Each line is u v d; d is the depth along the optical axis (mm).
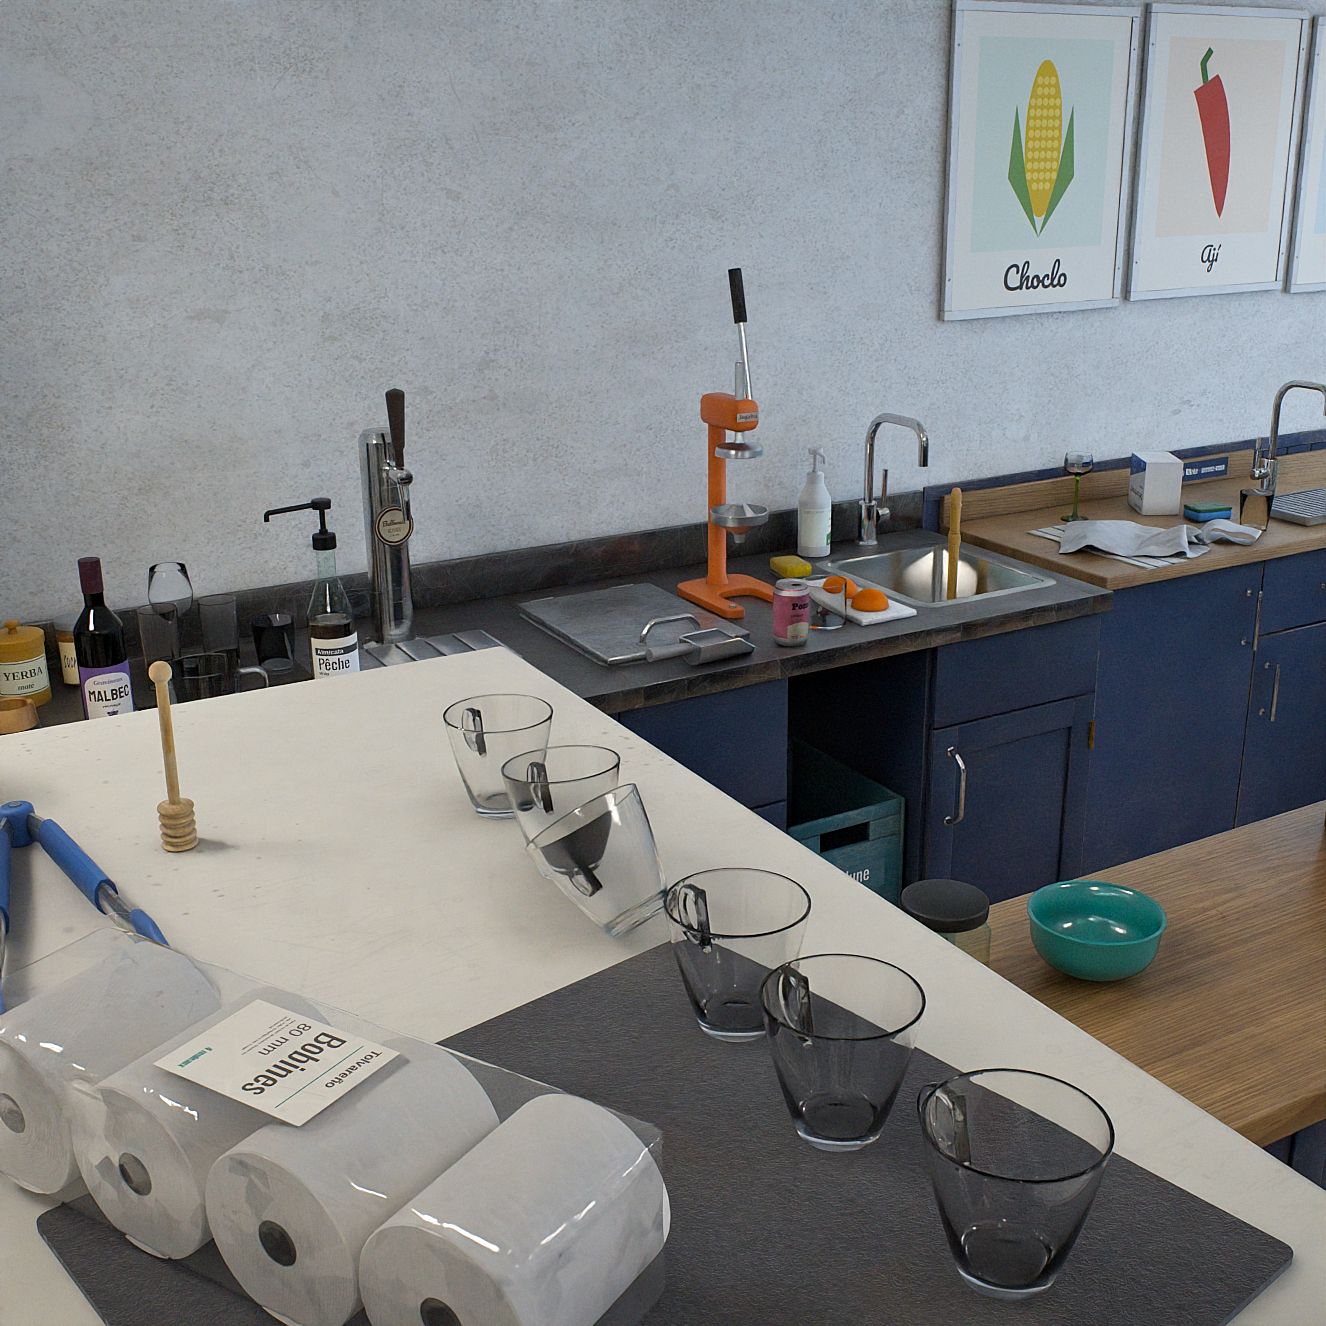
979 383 3662
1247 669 3592
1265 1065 1334
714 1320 520
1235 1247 550
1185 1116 630
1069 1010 1424
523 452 3136
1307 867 1689
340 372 2906
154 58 2599
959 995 722
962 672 3044
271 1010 575
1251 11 3737
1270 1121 1279
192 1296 533
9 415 2644
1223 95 3771
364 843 885
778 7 3138
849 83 3267
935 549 3519
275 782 970
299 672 2724
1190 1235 556
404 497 2696
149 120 2622
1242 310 4025
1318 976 1472
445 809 928
